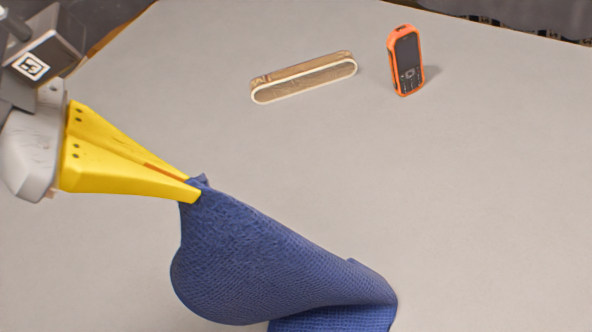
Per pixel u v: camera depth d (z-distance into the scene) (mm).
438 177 880
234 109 1031
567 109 925
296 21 1160
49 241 909
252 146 971
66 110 422
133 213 919
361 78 1034
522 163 874
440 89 991
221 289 581
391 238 826
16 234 927
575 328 713
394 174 895
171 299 816
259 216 536
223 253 542
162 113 1051
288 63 1086
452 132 929
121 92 1102
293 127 985
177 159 977
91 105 1091
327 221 859
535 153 882
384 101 992
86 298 836
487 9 1071
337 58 1008
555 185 842
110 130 433
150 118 1047
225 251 541
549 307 733
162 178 444
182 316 797
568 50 1005
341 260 661
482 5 1069
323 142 955
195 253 527
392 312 750
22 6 1033
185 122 1028
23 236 922
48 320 823
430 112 962
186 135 1008
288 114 1005
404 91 976
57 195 965
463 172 879
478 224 820
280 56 1101
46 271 875
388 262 804
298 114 1002
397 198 867
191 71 1111
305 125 984
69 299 839
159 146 1001
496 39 1047
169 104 1063
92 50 2267
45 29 333
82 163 385
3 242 920
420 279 782
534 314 731
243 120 1011
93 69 1157
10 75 345
